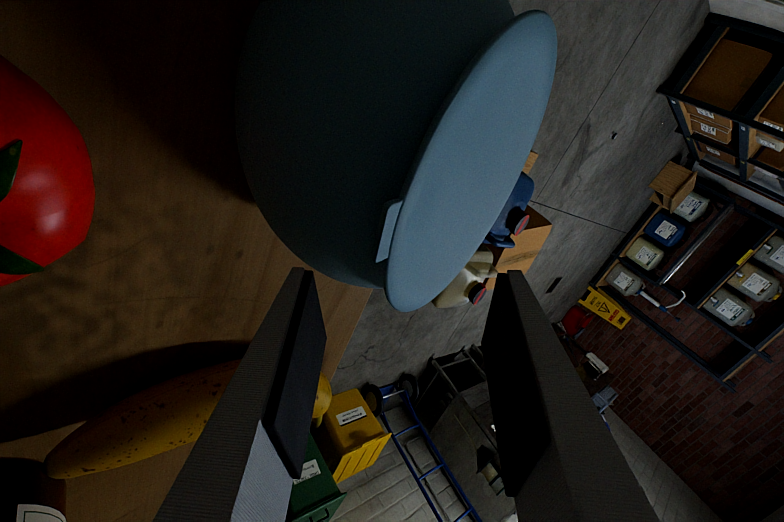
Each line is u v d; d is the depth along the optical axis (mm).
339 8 88
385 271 102
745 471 3861
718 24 2166
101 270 140
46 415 164
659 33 1989
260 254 181
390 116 89
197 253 160
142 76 113
